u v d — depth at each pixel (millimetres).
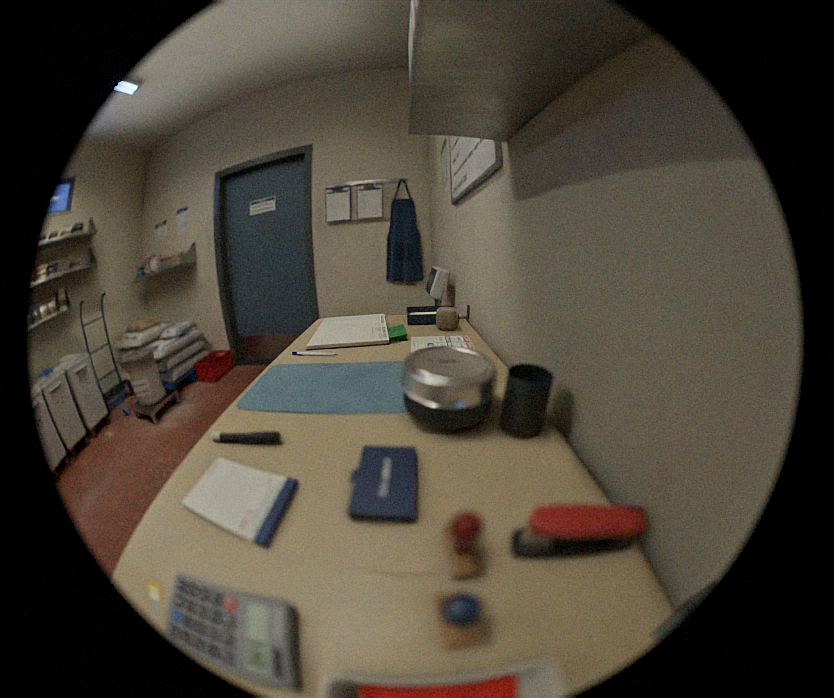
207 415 1527
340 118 1733
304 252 2230
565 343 383
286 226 2133
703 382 125
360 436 382
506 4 80
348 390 514
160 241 1888
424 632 114
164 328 1880
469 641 95
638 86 101
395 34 1045
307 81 1527
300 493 266
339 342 754
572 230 331
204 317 2243
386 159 1910
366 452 328
